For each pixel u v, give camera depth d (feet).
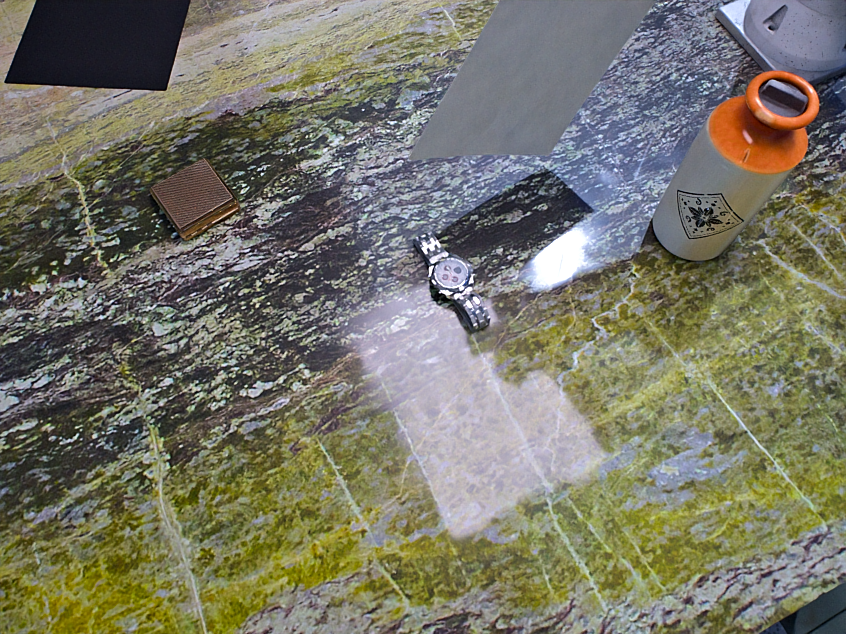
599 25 2.223
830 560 2.151
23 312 2.486
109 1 3.112
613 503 2.219
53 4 3.103
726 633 2.065
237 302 2.505
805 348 2.441
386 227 2.637
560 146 2.796
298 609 2.088
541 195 2.699
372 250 2.596
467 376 2.393
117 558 2.145
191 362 2.410
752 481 2.250
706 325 2.476
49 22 3.059
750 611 2.091
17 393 2.362
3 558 2.144
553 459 2.277
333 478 2.248
